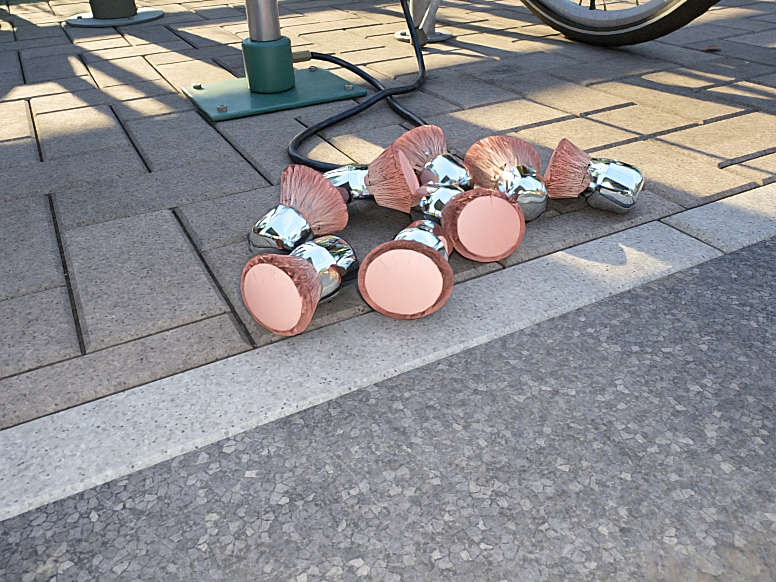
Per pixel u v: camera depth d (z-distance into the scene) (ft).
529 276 1.568
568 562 0.909
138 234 1.831
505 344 1.340
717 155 2.209
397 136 2.479
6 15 5.353
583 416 1.154
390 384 1.244
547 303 1.466
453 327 1.399
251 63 2.866
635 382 1.227
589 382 1.232
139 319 1.467
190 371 1.299
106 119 2.771
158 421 1.179
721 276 1.540
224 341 1.387
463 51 3.673
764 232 1.726
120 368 1.320
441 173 1.819
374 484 1.038
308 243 1.447
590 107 2.709
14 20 5.079
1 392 1.268
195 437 1.140
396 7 5.063
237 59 3.673
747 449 1.077
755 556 0.908
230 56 3.747
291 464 1.079
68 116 2.826
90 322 1.463
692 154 2.228
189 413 1.195
